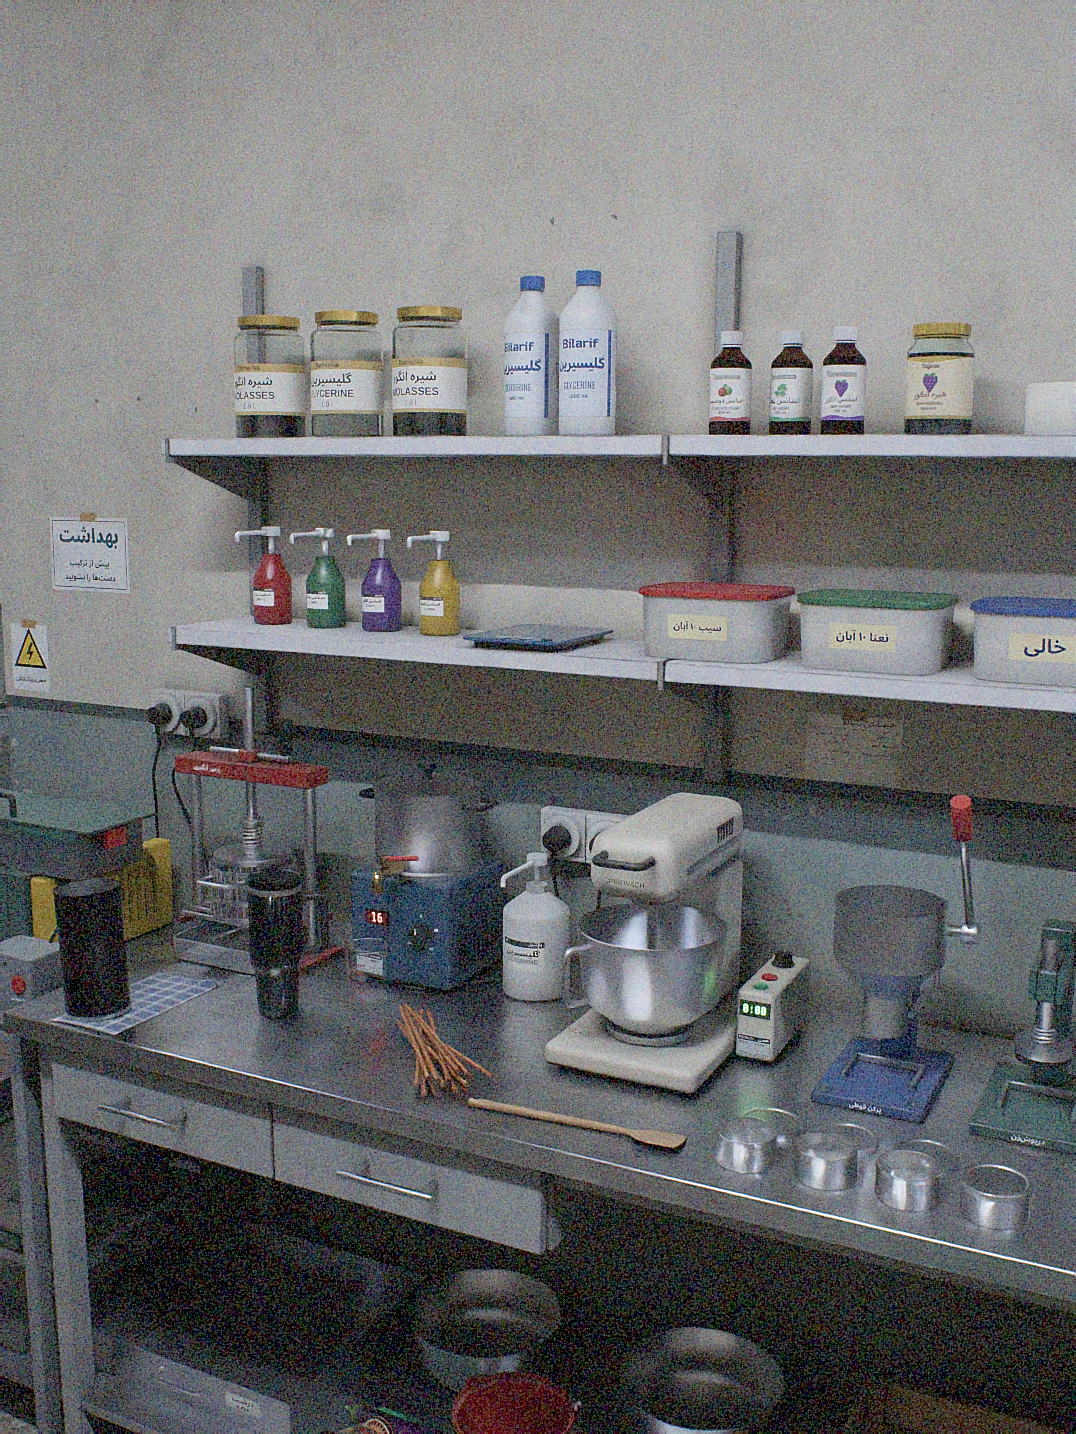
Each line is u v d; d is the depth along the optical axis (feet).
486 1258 8.653
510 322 7.075
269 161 8.195
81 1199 7.501
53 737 9.668
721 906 6.946
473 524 7.936
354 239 8.013
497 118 7.506
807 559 7.100
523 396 7.090
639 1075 6.340
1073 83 6.224
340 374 7.475
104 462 9.099
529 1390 7.026
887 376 6.788
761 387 7.076
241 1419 7.431
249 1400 7.379
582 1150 5.788
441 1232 8.781
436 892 7.405
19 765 9.860
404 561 8.177
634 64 7.122
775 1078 6.493
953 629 6.824
